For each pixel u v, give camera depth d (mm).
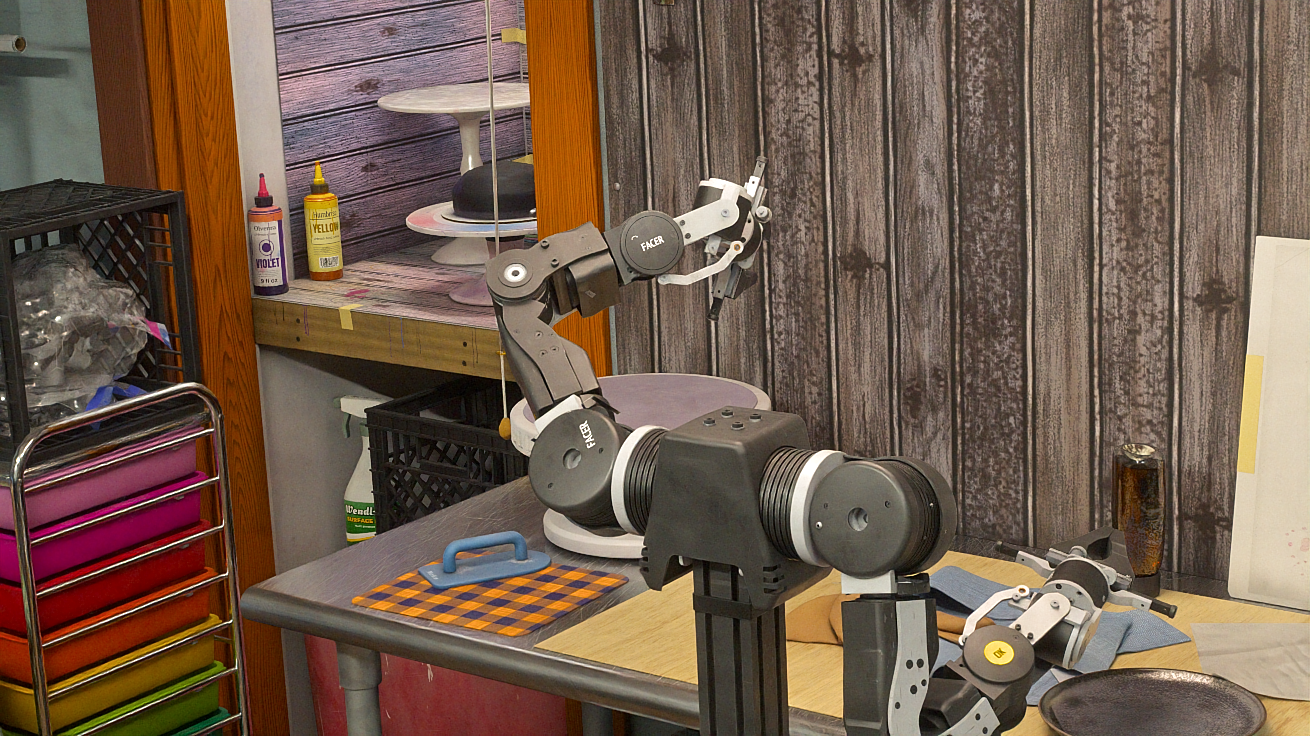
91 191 3573
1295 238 2647
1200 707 2384
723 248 2495
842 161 2976
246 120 3911
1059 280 2833
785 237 3054
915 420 2995
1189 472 2785
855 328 3019
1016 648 2168
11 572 3402
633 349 3241
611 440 2254
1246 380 2682
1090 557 2371
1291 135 2623
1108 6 2718
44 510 3401
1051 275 2838
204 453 3878
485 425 4069
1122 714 2376
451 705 3770
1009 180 2844
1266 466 2674
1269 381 2666
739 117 3056
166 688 3616
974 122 2855
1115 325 2801
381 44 4136
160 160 3737
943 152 2889
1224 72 2652
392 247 4216
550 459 2282
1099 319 2812
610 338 3266
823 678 2527
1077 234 2805
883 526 2084
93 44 3738
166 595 3577
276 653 4058
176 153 3761
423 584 2875
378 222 4180
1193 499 2789
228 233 3867
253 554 3990
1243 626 2613
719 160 3090
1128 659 2539
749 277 2607
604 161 3207
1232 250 2693
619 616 2737
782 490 2141
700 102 3087
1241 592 2701
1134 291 2776
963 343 2931
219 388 3873
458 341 3670
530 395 2332
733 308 3129
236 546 3957
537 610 2769
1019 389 2899
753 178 2561
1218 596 2715
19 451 3321
